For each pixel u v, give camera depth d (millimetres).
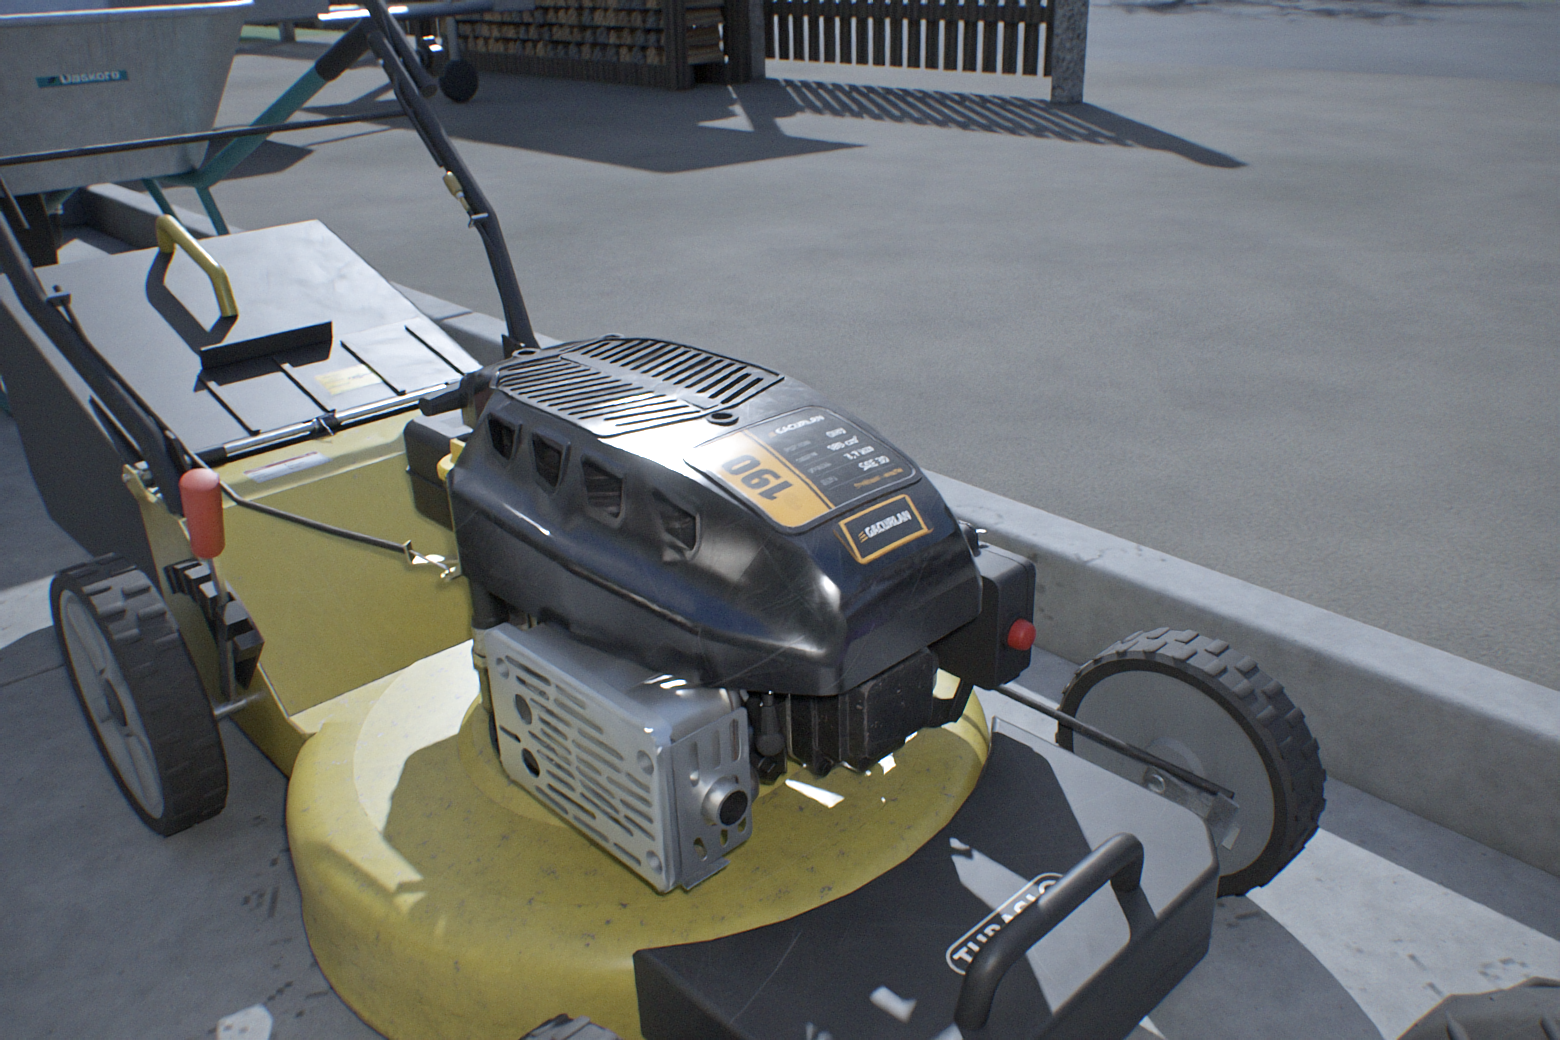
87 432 1210
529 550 769
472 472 832
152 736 953
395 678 1038
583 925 769
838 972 711
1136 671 930
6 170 1968
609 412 805
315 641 1031
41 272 1360
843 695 784
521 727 787
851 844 829
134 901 995
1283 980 884
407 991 792
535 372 882
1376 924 930
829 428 792
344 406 1255
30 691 1287
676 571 721
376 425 1231
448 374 1333
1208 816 877
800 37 6547
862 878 802
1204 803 903
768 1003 692
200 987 910
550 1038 619
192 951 943
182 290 1384
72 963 936
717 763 739
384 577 1087
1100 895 761
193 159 2162
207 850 1049
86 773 1154
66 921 977
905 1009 685
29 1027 881
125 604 972
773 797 882
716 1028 689
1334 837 1020
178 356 1289
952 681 1006
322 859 839
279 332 1309
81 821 1090
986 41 5704
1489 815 1003
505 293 1303
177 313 1348
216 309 1368
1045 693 1225
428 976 774
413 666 1053
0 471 1847
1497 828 1001
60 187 2038
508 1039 774
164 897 998
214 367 1278
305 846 856
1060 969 708
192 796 992
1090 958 715
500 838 849
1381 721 1048
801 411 809
